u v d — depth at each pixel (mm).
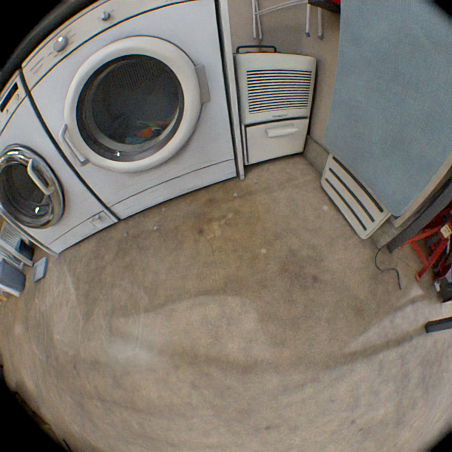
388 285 446
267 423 249
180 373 350
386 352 319
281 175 753
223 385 334
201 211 666
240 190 714
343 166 487
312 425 223
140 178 547
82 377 250
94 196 496
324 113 568
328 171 582
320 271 508
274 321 438
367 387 265
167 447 151
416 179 231
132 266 548
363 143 345
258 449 179
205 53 293
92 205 514
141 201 634
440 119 115
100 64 164
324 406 261
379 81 198
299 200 669
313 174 751
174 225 638
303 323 426
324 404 266
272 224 615
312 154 754
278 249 561
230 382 339
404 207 288
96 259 565
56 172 317
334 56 343
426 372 197
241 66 378
